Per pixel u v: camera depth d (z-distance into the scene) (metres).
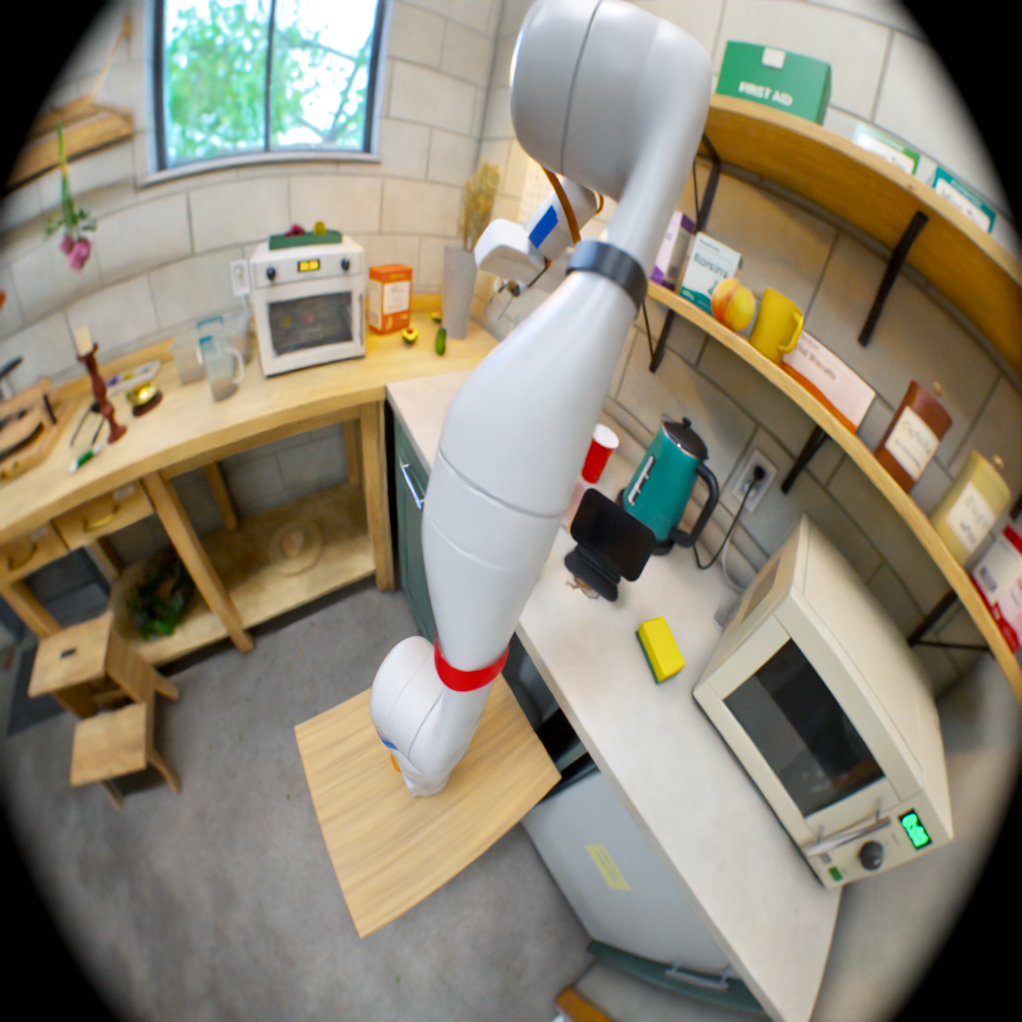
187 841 0.561
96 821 0.377
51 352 0.378
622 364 0.869
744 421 0.610
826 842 0.221
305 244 0.765
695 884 0.277
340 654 1.225
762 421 0.572
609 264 0.121
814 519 0.501
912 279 0.226
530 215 1.000
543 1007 0.566
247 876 0.598
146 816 0.520
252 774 0.814
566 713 0.449
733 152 0.402
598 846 0.562
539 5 0.080
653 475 0.628
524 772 0.506
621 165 0.118
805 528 0.425
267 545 1.280
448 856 0.394
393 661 0.271
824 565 0.365
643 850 0.437
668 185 0.103
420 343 1.147
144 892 0.366
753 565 0.649
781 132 0.251
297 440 1.367
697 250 0.494
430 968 0.609
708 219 0.547
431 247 1.284
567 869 0.733
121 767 0.450
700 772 0.384
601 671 0.477
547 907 0.794
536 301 1.096
